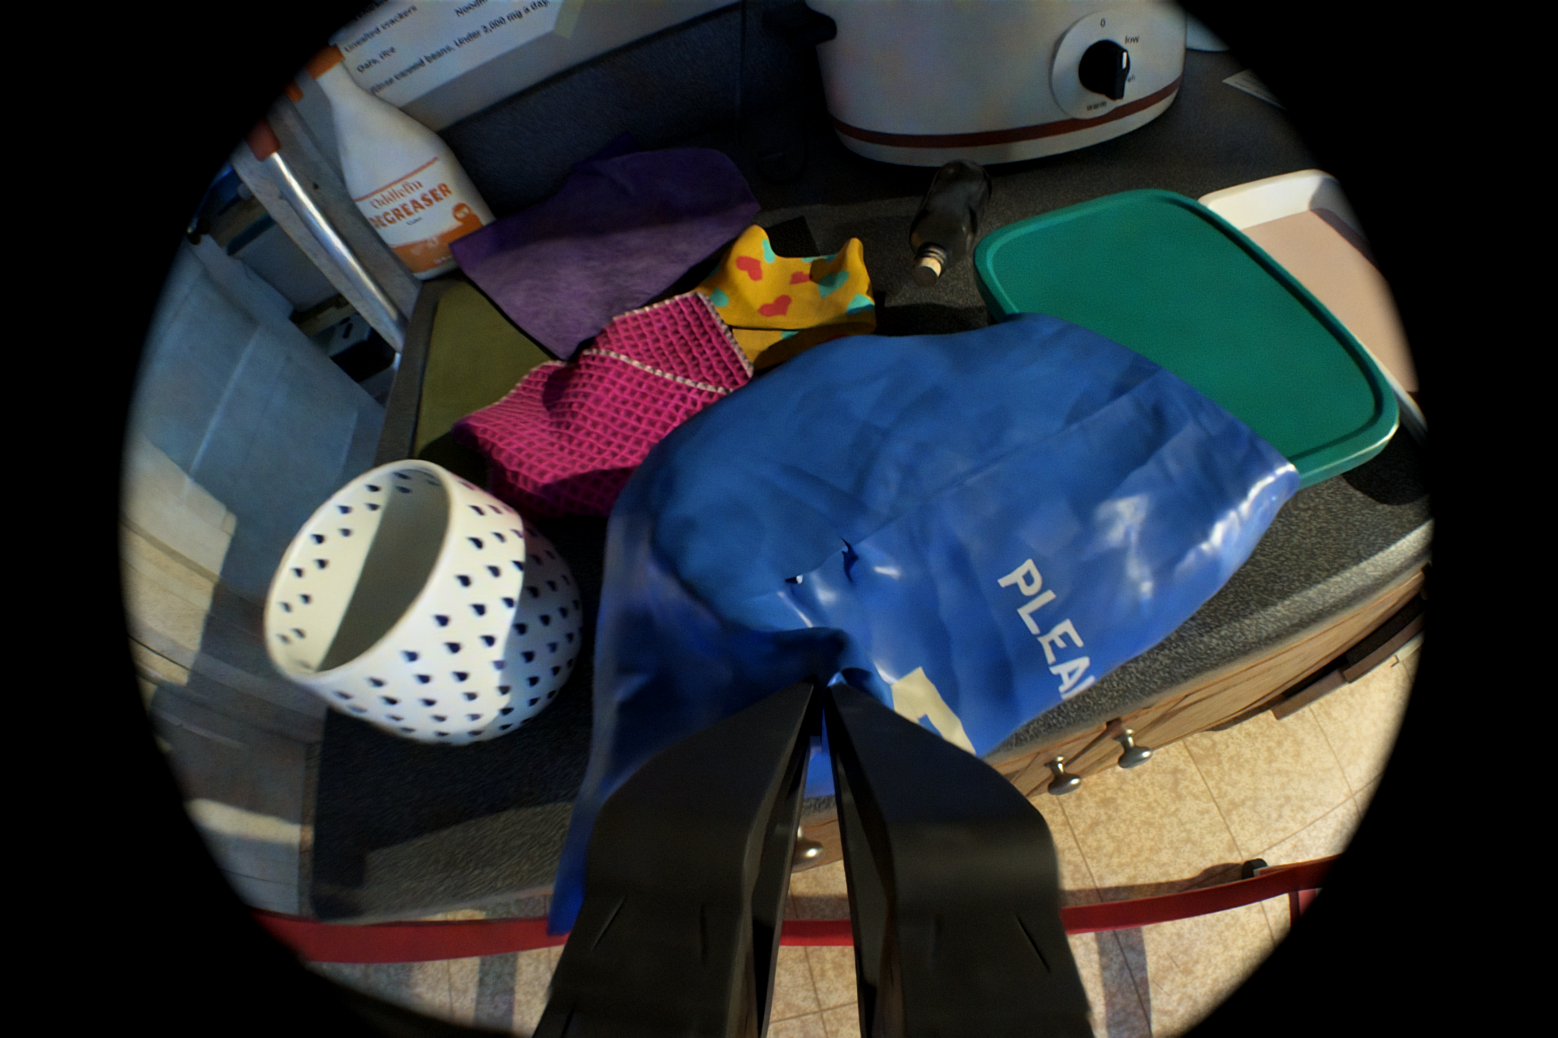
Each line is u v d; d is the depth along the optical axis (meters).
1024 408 0.182
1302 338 0.193
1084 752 0.486
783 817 0.106
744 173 0.483
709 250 0.419
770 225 0.426
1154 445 0.176
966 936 0.058
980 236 0.359
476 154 0.512
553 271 0.461
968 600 0.160
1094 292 0.230
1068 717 0.207
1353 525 0.208
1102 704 0.206
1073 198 0.359
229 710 1.166
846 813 0.106
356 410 1.747
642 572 0.171
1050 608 0.157
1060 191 0.366
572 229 0.503
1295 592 0.201
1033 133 0.352
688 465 0.178
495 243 0.524
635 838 0.065
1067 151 0.390
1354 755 0.823
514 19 0.443
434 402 0.411
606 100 0.506
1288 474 0.166
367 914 0.230
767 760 0.085
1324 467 0.165
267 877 1.096
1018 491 0.166
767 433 0.178
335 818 0.256
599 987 0.053
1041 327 0.213
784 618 0.152
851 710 0.109
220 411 1.221
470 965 1.018
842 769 0.115
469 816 0.241
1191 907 0.654
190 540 1.048
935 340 0.203
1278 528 0.217
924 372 0.188
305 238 0.527
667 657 0.172
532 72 0.485
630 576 0.178
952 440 0.173
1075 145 0.363
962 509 0.164
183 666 1.062
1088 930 0.677
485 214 0.510
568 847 0.143
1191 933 0.778
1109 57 0.298
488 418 0.332
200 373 1.179
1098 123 0.348
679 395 0.336
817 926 0.764
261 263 1.499
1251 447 0.171
